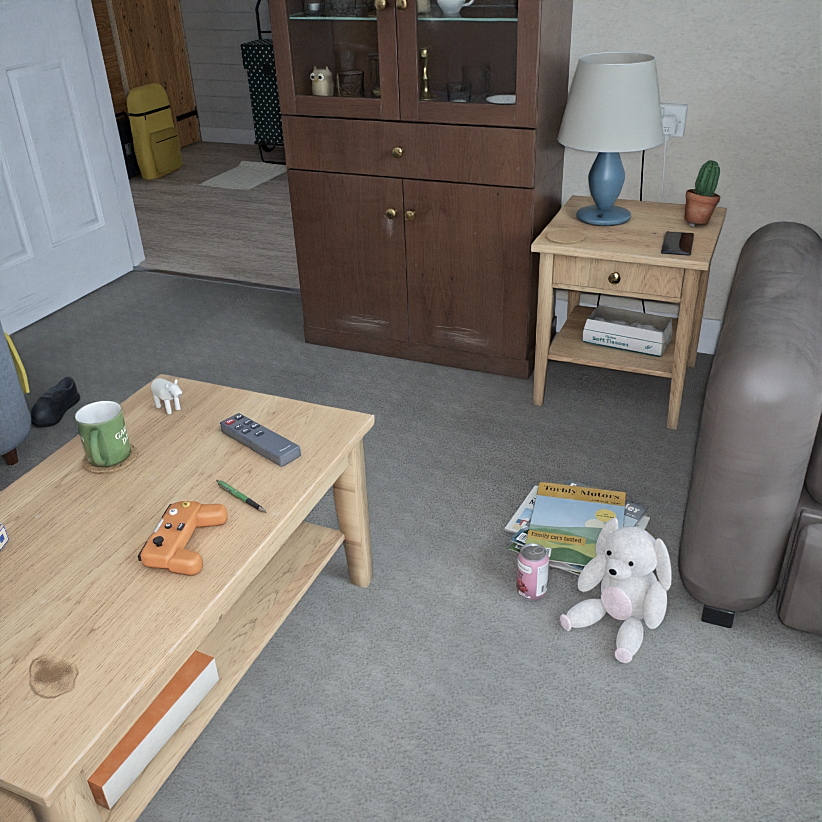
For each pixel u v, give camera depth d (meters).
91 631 1.196
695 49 2.313
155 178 4.755
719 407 1.448
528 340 2.563
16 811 1.258
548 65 2.231
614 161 2.263
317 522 2.057
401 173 2.435
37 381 2.742
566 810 1.385
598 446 2.288
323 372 2.714
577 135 2.178
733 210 2.480
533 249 2.228
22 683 1.120
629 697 1.573
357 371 2.711
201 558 1.289
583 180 2.612
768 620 1.723
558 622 1.742
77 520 1.417
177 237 3.895
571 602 1.790
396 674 1.643
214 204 4.307
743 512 1.505
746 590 1.591
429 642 1.710
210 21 5.055
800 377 1.387
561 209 2.456
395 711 1.568
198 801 1.426
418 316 2.653
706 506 1.547
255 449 1.567
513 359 2.599
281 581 1.663
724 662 1.635
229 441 1.608
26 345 2.976
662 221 2.332
